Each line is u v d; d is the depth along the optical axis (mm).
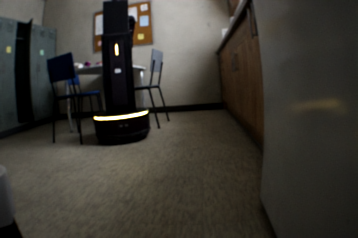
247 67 1316
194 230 593
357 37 143
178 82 3295
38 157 1367
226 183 899
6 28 2005
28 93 2632
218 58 3164
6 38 2057
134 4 3163
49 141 1891
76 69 2127
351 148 180
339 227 168
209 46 3152
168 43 3219
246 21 1152
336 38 193
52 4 3334
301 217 309
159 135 1915
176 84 3303
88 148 1612
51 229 547
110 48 1632
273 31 446
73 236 535
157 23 3187
